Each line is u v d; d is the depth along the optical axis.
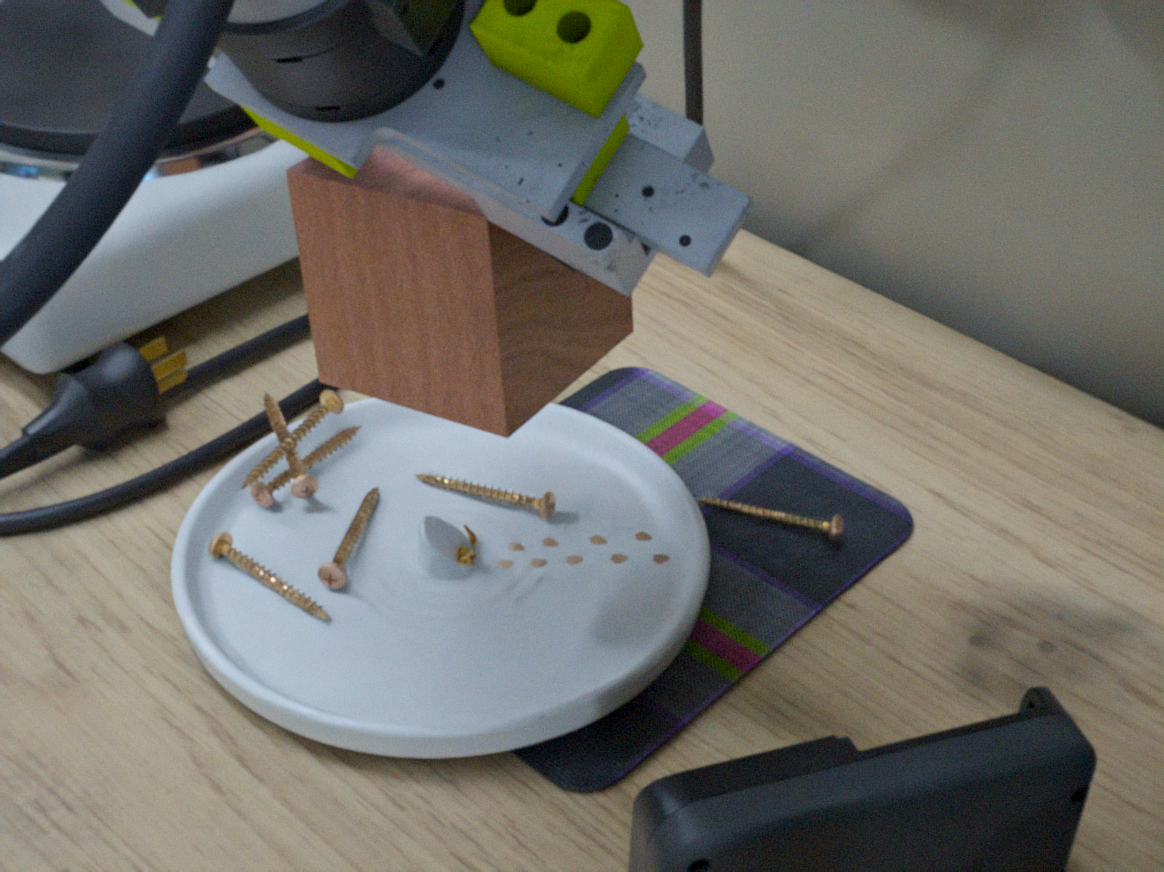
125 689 0.540
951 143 0.687
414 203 0.470
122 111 0.211
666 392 0.665
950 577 0.589
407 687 0.532
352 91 0.387
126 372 0.623
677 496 0.595
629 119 0.410
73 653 0.552
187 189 0.662
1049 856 0.459
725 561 0.590
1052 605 0.579
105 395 0.619
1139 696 0.546
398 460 0.619
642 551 0.584
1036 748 0.433
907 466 0.636
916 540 0.603
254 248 0.687
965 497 0.622
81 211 0.209
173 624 0.563
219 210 0.666
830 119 0.725
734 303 0.719
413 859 0.491
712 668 0.549
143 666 0.548
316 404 0.658
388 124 0.399
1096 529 0.610
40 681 0.542
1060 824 0.452
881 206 0.726
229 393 0.663
